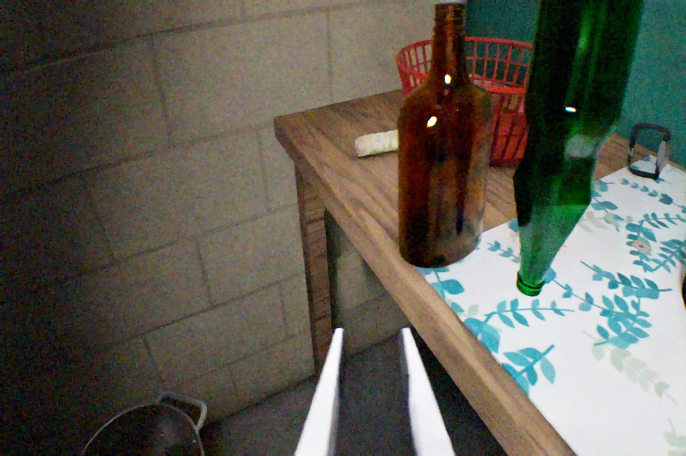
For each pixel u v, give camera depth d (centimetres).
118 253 84.7
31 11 58.9
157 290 93.1
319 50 87.4
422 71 102.8
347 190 55.5
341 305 126.0
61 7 61.1
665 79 59.7
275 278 108.7
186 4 71.1
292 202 100.9
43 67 63.5
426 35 98.7
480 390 31.6
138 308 92.6
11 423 87.3
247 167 91.0
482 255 42.3
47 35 61.8
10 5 56.6
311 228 87.3
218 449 114.5
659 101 61.6
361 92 96.9
